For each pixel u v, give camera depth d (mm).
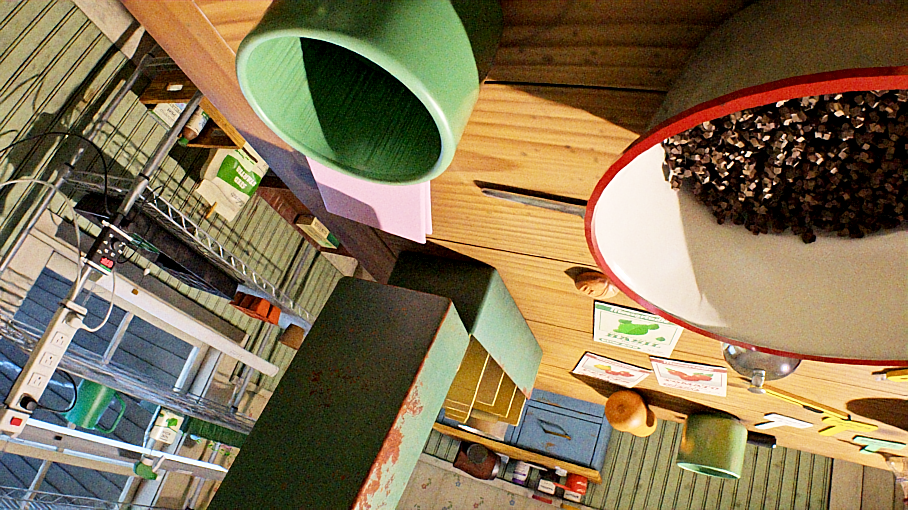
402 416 349
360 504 314
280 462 341
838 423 531
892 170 186
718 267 247
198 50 321
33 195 1381
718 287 246
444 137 178
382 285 423
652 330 472
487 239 428
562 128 274
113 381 1313
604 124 259
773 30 140
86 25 1435
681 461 650
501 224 396
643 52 209
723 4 175
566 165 302
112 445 1398
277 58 205
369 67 247
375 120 238
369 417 347
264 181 1993
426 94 162
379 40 153
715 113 123
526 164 315
